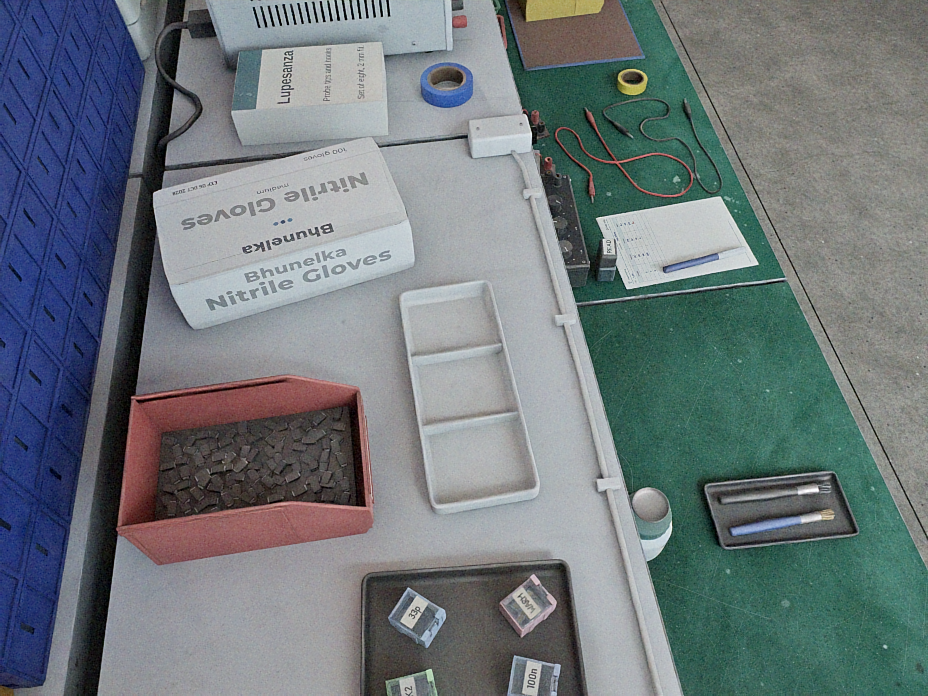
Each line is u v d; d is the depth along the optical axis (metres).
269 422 0.597
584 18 1.500
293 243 0.645
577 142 1.303
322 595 0.542
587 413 0.616
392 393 0.635
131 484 0.523
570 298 0.688
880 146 2.434
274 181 0.688
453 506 0.560
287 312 0.686
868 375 1.955
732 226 1.184
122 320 0.698
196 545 0.536
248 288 0.654
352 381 0.643
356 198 0.674
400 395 0.634
